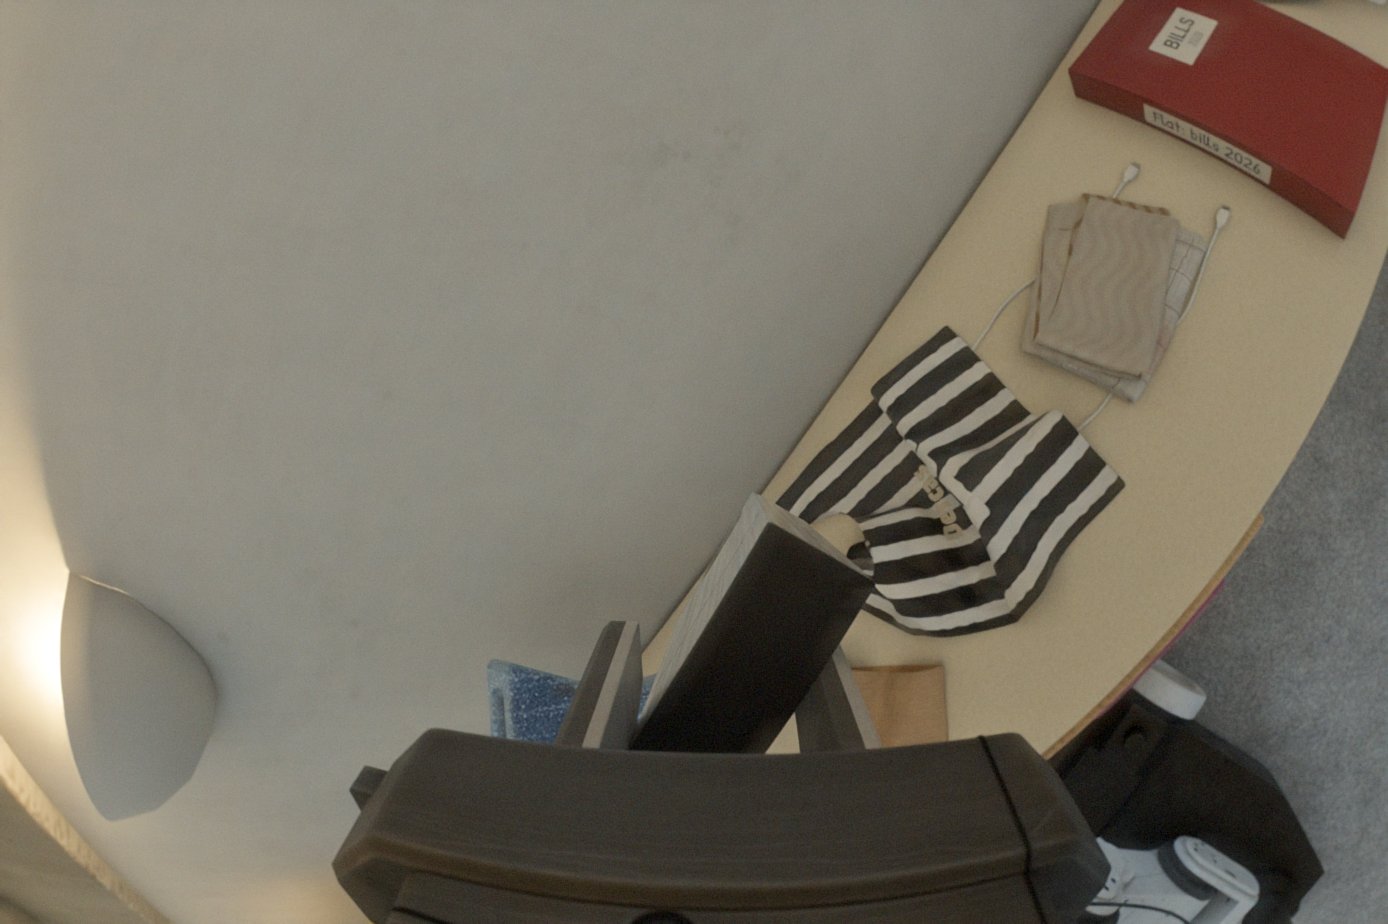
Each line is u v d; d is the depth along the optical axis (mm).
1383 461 499
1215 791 560
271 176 193
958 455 428
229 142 165
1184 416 335
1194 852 477
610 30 243
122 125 113
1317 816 462
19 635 170
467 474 398
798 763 68
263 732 421
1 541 143
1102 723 728
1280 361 274
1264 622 663
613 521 530
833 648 107
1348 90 166
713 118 317
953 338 483
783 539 107
